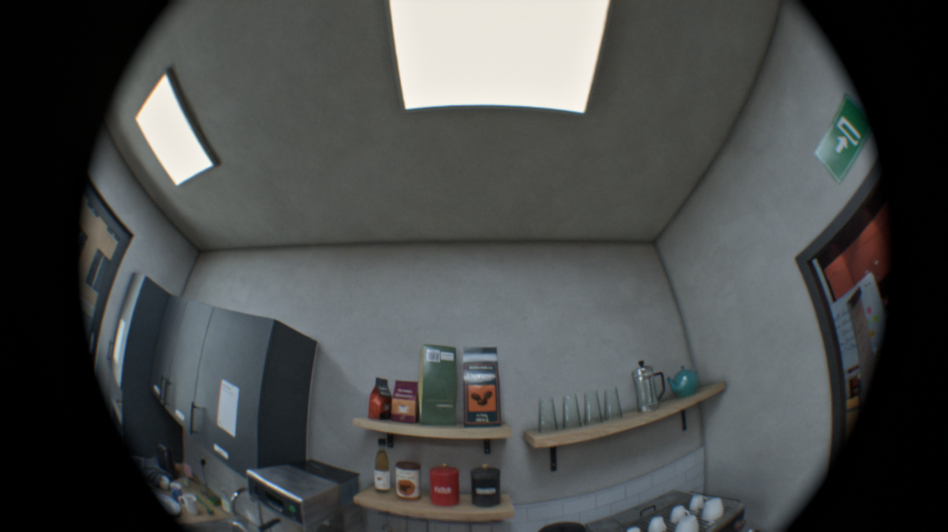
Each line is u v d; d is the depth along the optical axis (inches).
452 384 33.31
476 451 30.62
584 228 49.41
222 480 15.23
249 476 11.15
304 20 13.85
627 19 15.85
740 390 22.22
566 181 38.78
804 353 11.16
